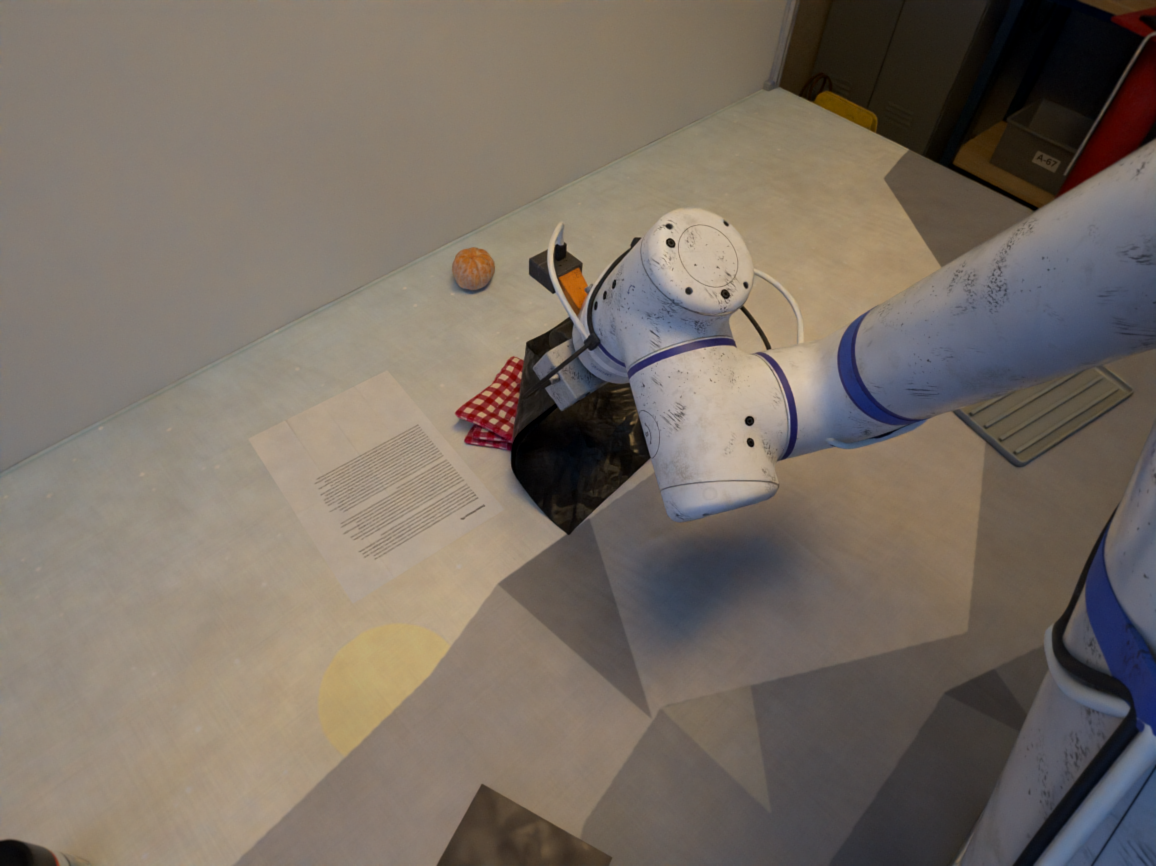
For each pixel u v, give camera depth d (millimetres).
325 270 1091
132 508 889
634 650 804
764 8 1461
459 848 660
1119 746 195
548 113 1220
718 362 605
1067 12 2603
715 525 909
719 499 583
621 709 763
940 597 859
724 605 842
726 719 761
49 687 749
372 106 981
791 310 1167
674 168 1412
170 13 746
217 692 755
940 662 808
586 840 684
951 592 863
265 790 698
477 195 1219
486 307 1141
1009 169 2698
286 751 722
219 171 886
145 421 974
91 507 887
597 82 1256
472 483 933
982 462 989
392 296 1149
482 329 1110
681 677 787
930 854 686
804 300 1184
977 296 428
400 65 973
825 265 1243
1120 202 334
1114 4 2067
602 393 998
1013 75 2924
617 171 1397
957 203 1382
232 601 819
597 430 964
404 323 1112
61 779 694
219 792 695
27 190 750
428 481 932
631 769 726
